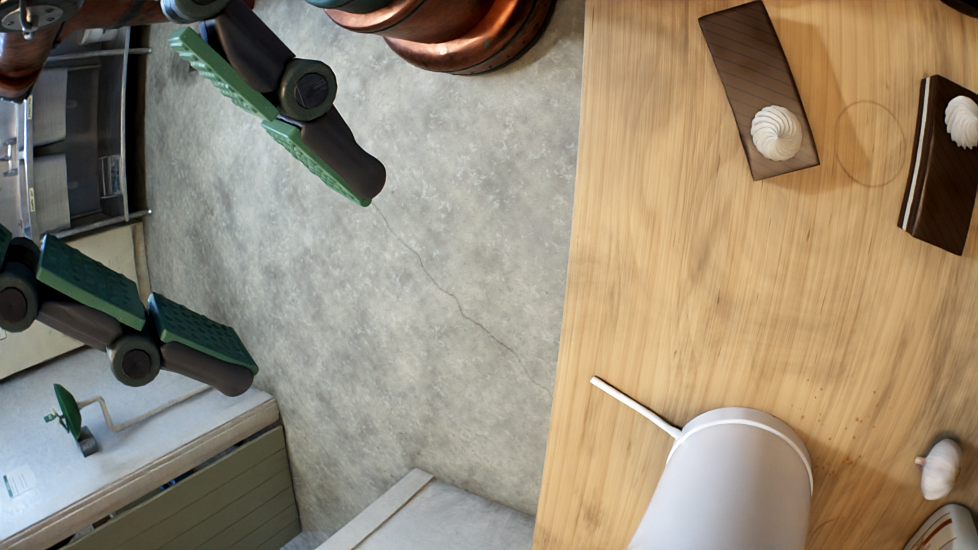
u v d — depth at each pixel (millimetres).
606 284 419
